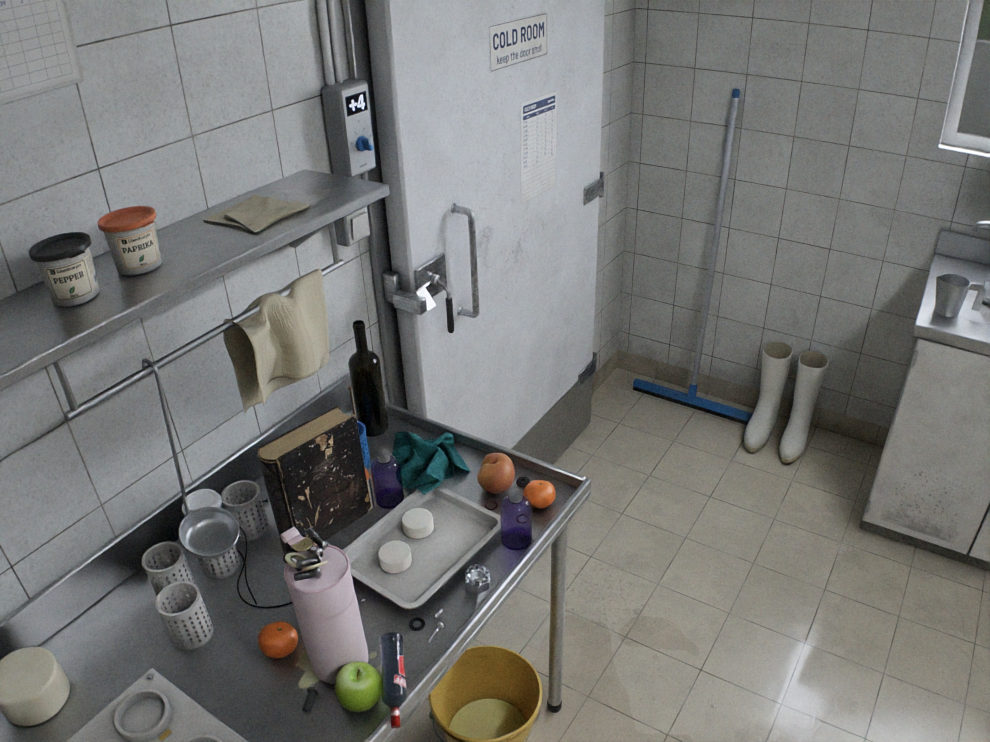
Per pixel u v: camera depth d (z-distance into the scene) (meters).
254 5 1.374
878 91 2.425
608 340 3.421
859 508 2.735
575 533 2.693
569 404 2.972
